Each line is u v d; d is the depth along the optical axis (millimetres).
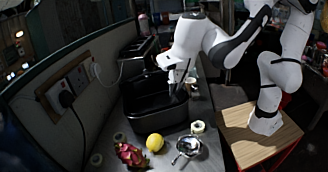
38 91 274
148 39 955
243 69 2723
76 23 2180
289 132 585
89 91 540
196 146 455
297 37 370
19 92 210
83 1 2050
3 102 154
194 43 393
